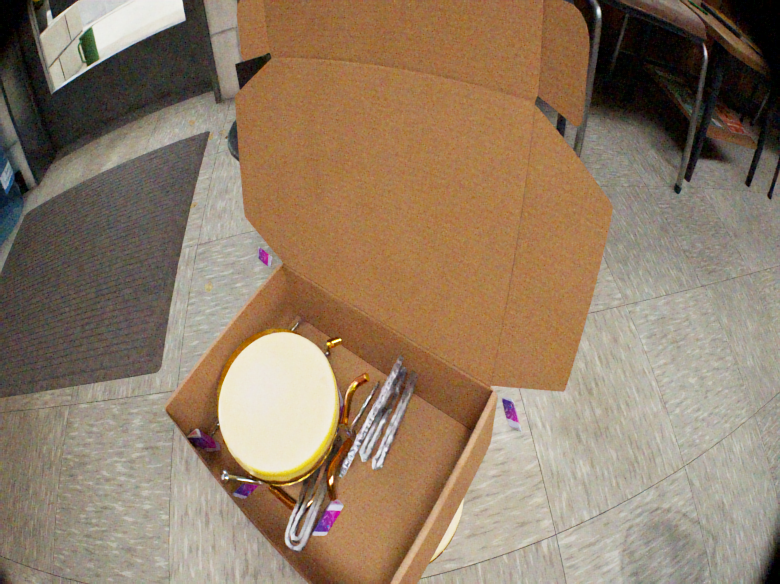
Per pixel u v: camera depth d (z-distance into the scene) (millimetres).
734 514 477
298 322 708
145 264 824
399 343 561
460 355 495
